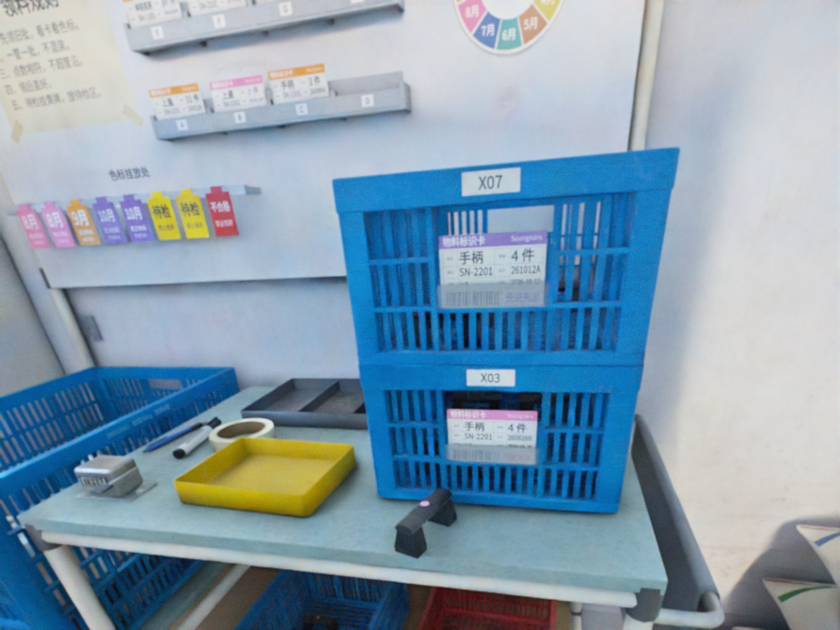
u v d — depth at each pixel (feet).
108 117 2.848
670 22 2.215
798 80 2.217
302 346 3.479
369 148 2.626
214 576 3.359
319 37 2.427
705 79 2.285
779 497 3.248
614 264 1.367
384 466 1.877
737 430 3.085
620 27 2.162
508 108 2.400
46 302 3.788
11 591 2.194
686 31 2.218
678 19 2.204
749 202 2.483
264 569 4.729
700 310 2.785
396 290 1.544
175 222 2.895
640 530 1.694
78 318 3.797
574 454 2.258
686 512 3.462
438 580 1.679
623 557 1.568
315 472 2.223
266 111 2.546
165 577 3.260
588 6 2.150
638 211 1.270
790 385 2.880
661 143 2.442
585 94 2.307
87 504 2.105
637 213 1.273
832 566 2.755
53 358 3.998
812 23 2.117
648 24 2.159
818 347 2.746
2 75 2.863
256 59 2.535
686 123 2.381
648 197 1.250
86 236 3.074
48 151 3.034
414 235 1.448
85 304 3.715
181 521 1.932
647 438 2.751
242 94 2.554
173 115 2.668
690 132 2.395
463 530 1.758
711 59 2.246
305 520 1.883
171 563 3.107
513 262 1.415
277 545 1.771
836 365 2.772
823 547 2.887
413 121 2.518
